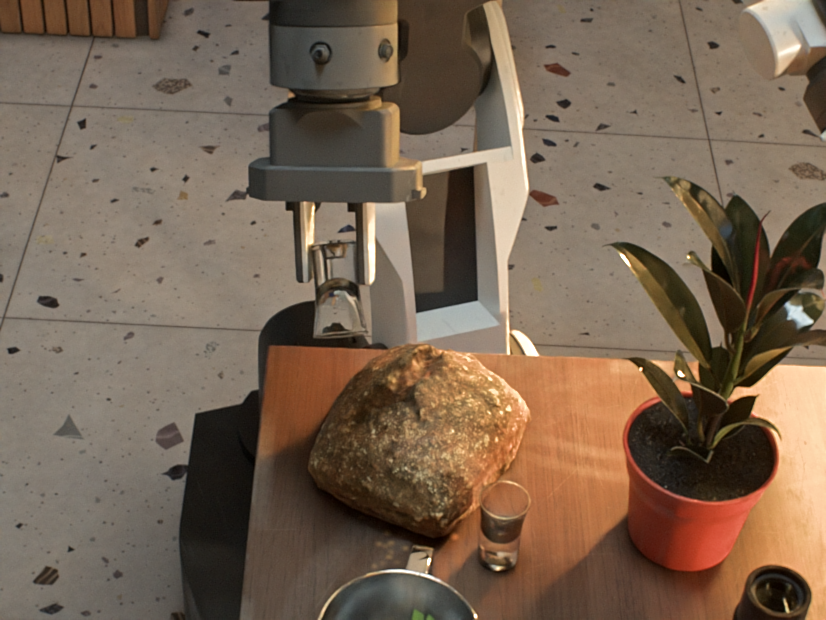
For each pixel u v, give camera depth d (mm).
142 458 2320
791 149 2996
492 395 1276
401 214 1436
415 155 2916
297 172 1097
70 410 2385
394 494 1230
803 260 1073
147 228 2719
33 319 2532
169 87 3043
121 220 2731
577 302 2631
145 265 2645
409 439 1231
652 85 3135
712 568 1247
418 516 1228
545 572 1236
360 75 1066
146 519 2234
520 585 1225
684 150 2974
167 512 2245
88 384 2429
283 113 1091
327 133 1090
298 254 1127
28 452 2317
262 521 1260
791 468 1333
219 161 2872
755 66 1370
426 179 1477
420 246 1504
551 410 1370
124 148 2888
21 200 2759
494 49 1455
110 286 2601
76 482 2278
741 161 2958
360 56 1062
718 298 1095
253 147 2910
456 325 1506
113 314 2551
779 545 1268
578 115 3042
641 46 3242
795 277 1083
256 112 2994
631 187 2878
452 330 1497
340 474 1246
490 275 1503
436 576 1228
